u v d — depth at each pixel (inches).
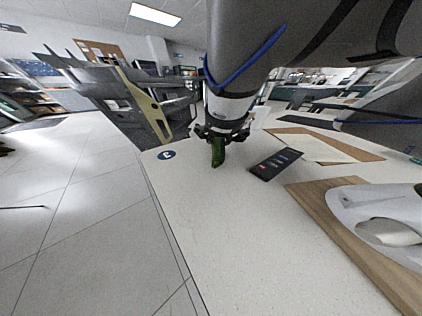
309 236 5.17
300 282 3.97
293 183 7.36
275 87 215.72
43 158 50.44
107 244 22.72
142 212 28.43
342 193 5.87
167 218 5.93
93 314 15.75
